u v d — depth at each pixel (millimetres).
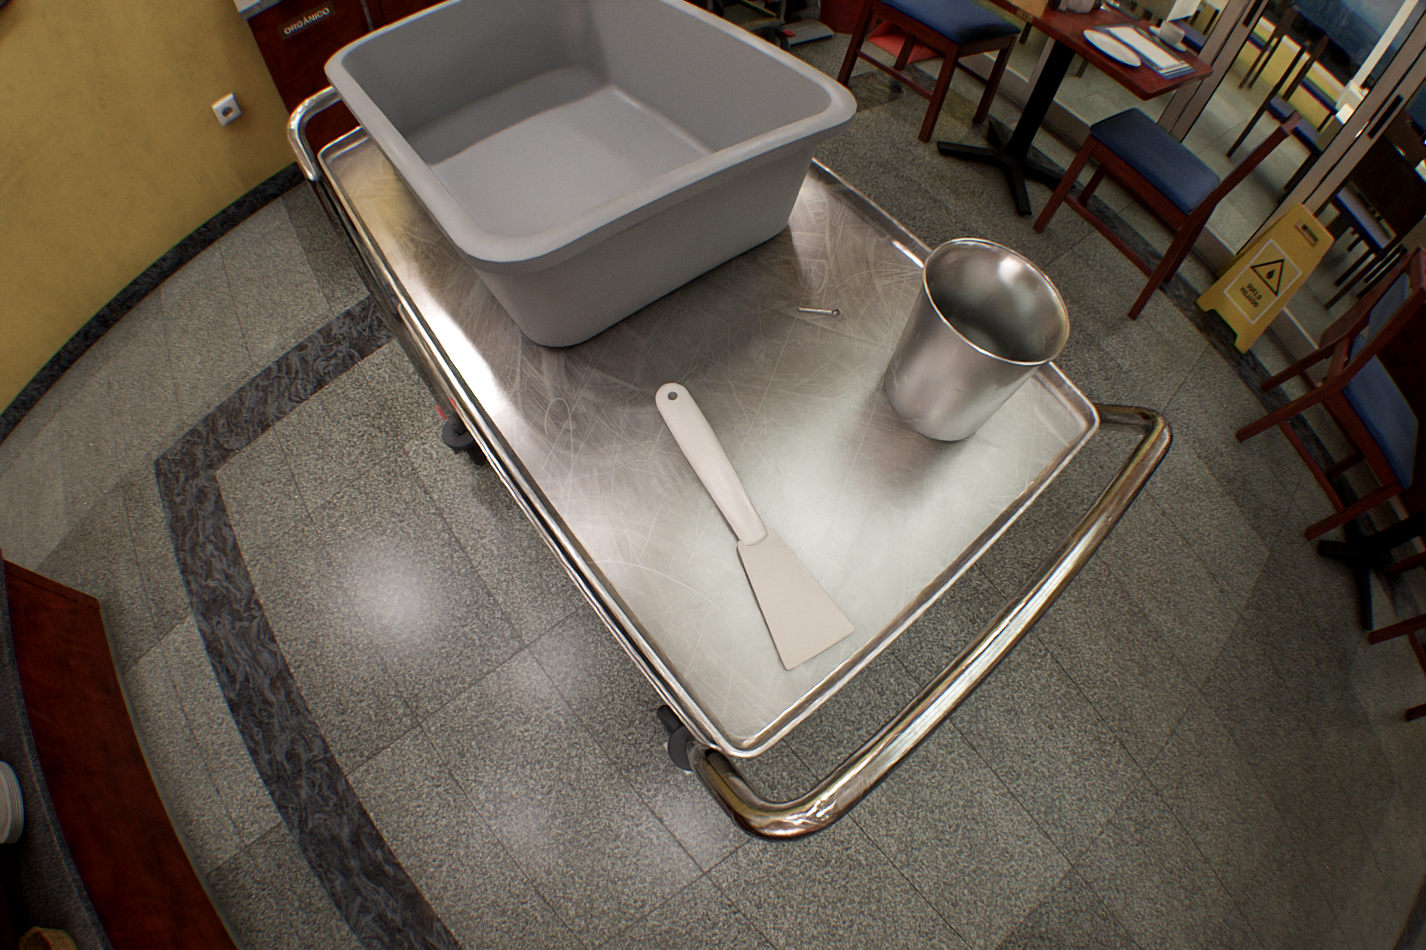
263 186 1680
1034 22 1168
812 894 1079
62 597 985
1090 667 1280
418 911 1007
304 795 1074
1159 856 1094
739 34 463
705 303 518
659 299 517
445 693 1195
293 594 1246
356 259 732
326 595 1252
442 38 525
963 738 1214
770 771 1177
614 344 497
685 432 454
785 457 466
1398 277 980
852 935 1045
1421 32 559
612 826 1117
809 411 483
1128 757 1195
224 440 1384
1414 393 1346
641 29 542
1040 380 511
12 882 489
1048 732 1220
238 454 1371
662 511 445
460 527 1336
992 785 1174
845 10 2180
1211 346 1718
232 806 1035
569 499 445
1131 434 1538
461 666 1220
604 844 1102
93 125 982
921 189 1858
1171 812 1137
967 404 418
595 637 1264
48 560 1190
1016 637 347
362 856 1039
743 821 323
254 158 1569
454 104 605
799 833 305
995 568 1365
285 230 1693
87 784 760
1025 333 425
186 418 1404
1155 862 1088
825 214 571
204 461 1356
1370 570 1422
